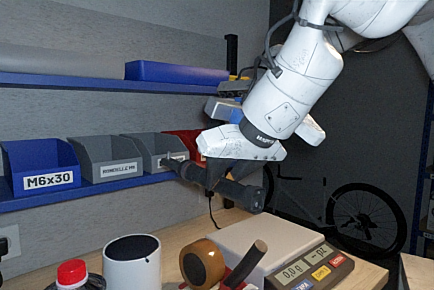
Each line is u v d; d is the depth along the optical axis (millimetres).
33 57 522
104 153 829
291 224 894
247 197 374
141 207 947
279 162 3308
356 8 259
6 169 609
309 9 271
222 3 1122
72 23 749
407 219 2370
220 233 824
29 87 628
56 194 565
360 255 2520
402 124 2337
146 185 950
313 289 645
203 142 346
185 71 746
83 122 795
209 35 1097
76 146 700
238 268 582
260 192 390
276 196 3134
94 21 784
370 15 260
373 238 2590
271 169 3407
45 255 771
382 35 277
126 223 918
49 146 733
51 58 541
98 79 592
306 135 369
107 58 609
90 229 844
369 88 2505
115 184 643
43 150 725
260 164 422
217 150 344
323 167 2898
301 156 3079
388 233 2345
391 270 2336
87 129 804
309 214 2867
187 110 1025
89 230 842
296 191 3168
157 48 919
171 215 1033
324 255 764
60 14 728
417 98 2244
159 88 688
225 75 842
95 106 812
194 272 647
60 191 572
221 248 759
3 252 681
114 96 844
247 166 415
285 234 826
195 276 646
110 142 837
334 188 2830
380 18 259
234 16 1172
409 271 742
